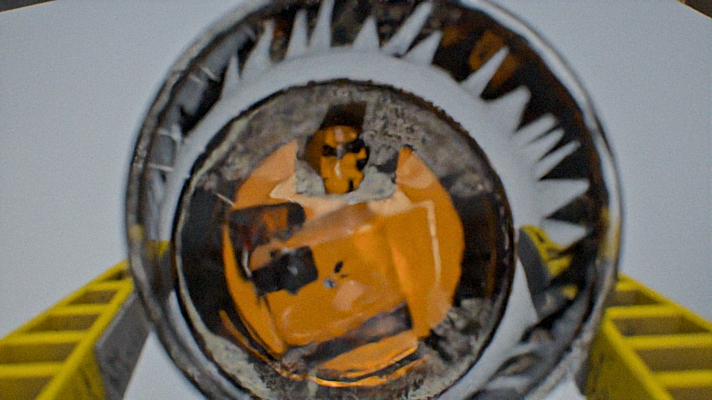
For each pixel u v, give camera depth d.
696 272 0.339
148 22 0.530
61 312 0.117
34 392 0.099
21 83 0.463
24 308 0.319
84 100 0.448
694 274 0.338
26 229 0.358
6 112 0.437
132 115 0.436
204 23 0.529
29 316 0.315
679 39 0.517
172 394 0.285
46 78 0.468
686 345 0.099
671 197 0.381
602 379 0.104
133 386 0.288
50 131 0.422
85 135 0.420
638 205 0.376
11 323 0.312
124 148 0.410
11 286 0.329
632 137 0.423
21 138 0.417
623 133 0.426
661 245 0.353
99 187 0.383
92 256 0.344
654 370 0.101
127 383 0.118
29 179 0.388
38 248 0.348
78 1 0.555
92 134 0.420
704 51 0.504
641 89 0.464
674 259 0.346
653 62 0.491
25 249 0.347
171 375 0.292
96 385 0.106
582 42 0.512
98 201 0.375
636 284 0.118
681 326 0.108
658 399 0.086
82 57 0.489
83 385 0.101
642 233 0.360
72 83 0.464
